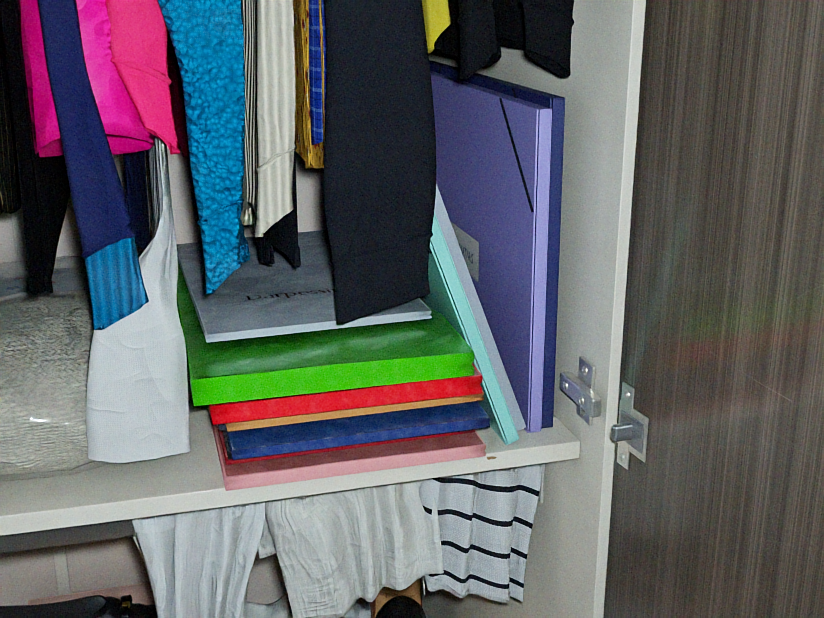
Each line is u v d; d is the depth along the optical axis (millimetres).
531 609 945
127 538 1266
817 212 526
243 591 825
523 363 811
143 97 653
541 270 776
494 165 835
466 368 734
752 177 569
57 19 605
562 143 755
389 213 699
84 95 623
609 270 729
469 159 897
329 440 731
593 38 724
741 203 580
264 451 720
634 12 665
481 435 814
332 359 717
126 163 788
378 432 740
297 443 725
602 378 755
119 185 647
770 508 587
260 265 907
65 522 710
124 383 706
